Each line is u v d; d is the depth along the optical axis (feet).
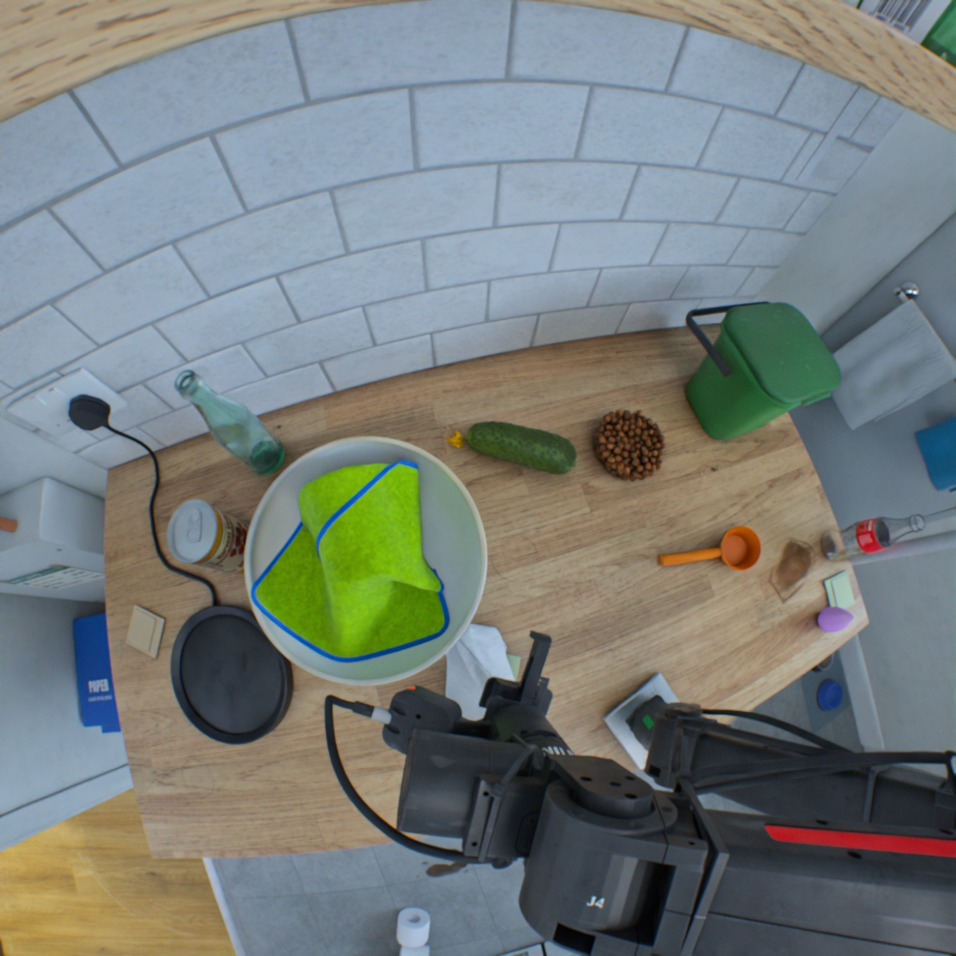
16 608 1.972
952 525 2.525
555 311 1.681
